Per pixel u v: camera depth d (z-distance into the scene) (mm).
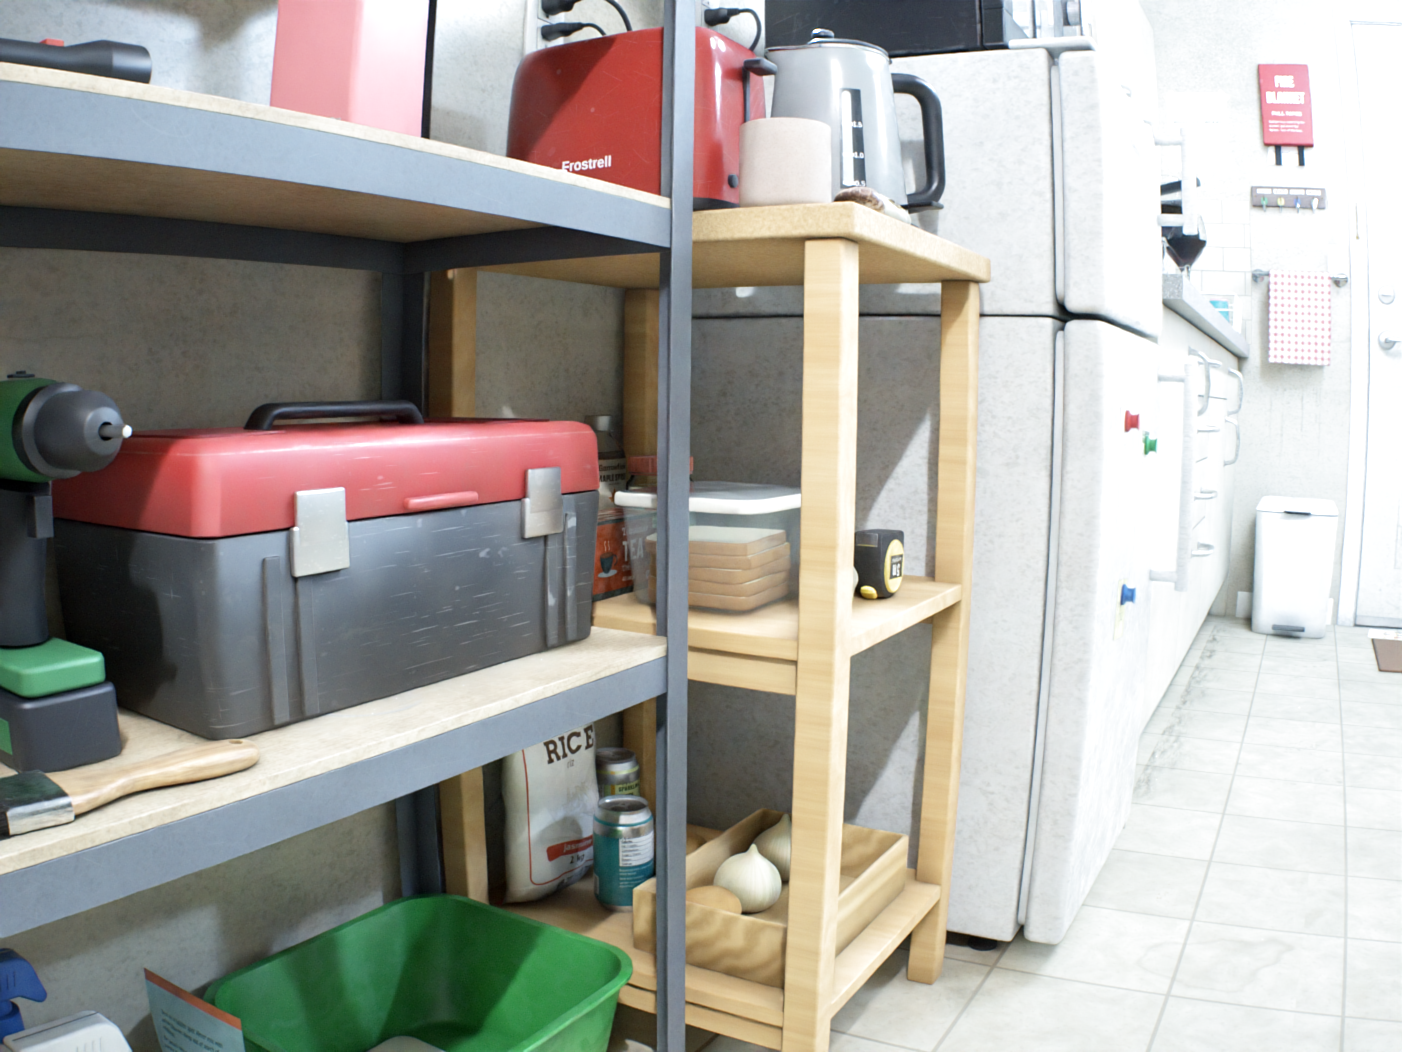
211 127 515
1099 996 1237
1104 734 1384
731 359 1449
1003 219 1256
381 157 621
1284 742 2189
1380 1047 1026
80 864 473
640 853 1199
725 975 1068
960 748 1280
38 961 764
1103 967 1309
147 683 659
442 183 668
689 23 891
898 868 1242
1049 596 1285
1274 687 2639
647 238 868
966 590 1247
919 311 1320
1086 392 1230
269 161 551
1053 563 1279
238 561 627
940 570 1248
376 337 1083
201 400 906
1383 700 2459
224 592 620
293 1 676
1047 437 1258
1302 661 2901
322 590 688
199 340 898
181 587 621
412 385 1085
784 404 1418
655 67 979
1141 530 1519
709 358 1465
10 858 438
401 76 705
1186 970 1278
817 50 1113
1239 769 2039
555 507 880
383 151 622
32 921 446
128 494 643
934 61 1274
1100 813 1432
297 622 669
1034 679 1290
